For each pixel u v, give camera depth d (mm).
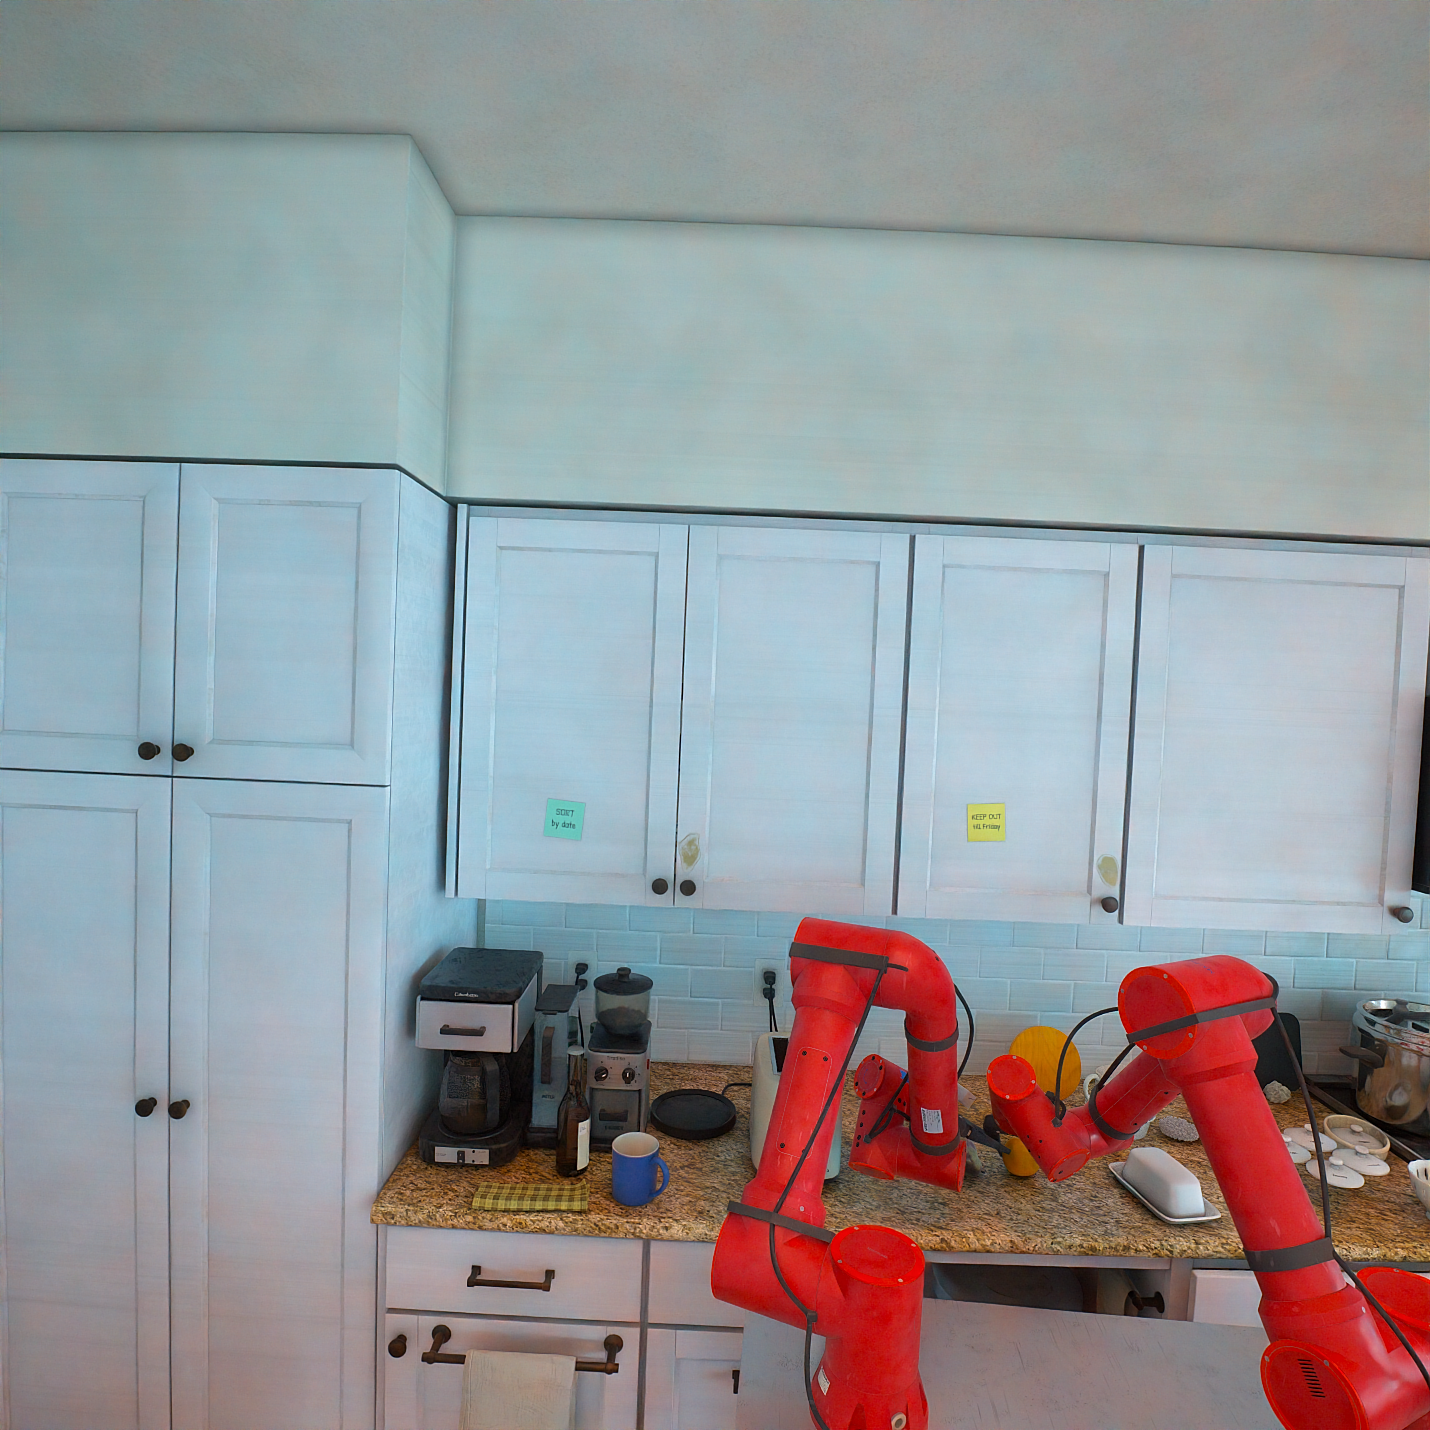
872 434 1702
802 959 1314
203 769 1481
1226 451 1695
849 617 1741
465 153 1493
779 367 1699
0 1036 1504
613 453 1708
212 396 1459
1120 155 1418
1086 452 1698
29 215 1452
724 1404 1483
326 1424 1524
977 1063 2080
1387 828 1739
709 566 1734
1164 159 1421
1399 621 1727
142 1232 1509
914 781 1744
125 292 1455
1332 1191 1605
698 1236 1448
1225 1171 1035
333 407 1458
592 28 1190
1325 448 1693
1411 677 1726
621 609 1745
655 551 1734
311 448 1460
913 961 1262
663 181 1559
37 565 1479
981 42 1183
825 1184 1586
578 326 1701
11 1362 1527
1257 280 1684
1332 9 1084
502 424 1709
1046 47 1186
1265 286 1684
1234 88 1242
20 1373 1527
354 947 1488
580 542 1735
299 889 1492
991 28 1157
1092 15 1123
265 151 1445
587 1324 1476
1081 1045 2078
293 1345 1519
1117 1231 1468
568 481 1711
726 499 1709
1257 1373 1150
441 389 1665
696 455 1707
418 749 1629
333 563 1474
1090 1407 1088
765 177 1533
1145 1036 1125
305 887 1492
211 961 1498
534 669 1751
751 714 1749
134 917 1497
